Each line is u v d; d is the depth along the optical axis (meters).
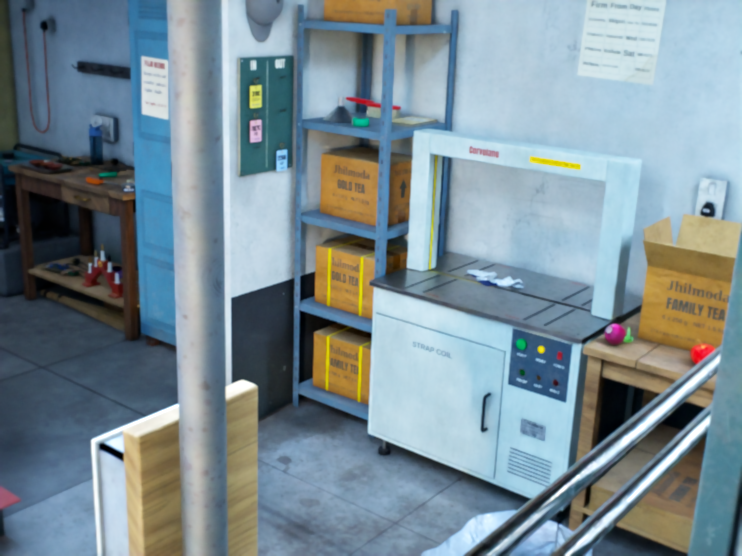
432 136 3.520
